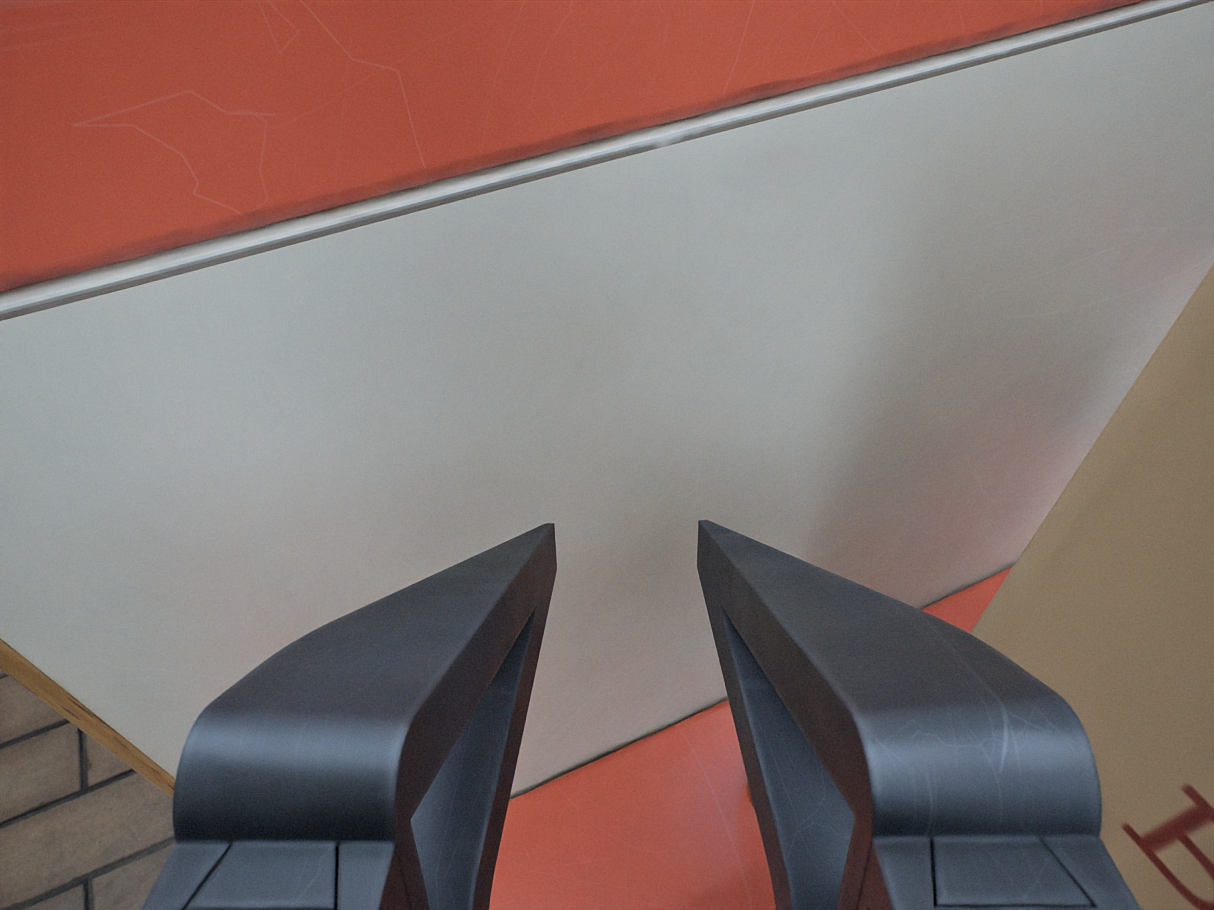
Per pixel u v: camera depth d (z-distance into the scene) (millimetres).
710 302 176
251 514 163
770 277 178
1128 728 140
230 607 179
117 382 130
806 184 164
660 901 300
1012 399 270
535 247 147
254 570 174
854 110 155
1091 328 259
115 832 918
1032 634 152
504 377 166
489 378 164
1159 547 120
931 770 69
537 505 201
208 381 137
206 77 106
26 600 154
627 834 316
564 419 183
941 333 224
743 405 208
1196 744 129
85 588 158
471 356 158
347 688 78
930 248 195
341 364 147
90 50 99
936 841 69
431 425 167
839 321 200
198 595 173
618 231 152
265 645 194
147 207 114
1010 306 229
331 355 144
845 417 233
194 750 71
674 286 168
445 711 83
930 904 64
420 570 199
